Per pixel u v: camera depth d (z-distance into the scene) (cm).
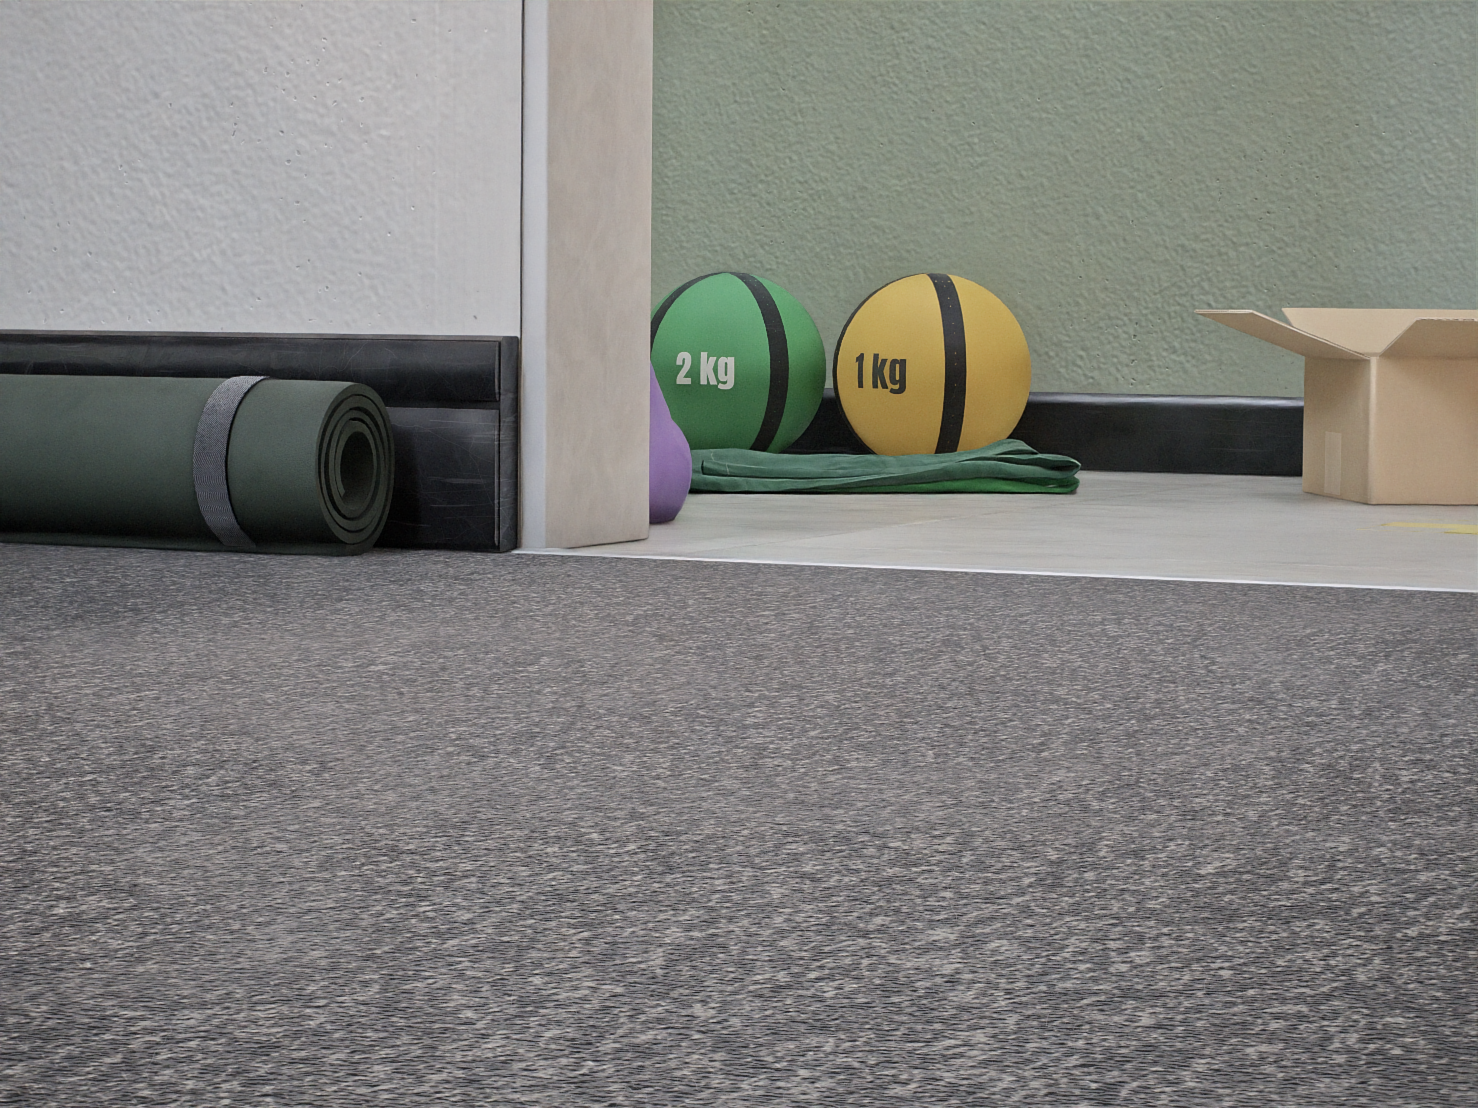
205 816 107.0
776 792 113.6
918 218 358.2
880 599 190.8
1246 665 156.6
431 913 90.3
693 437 346.9
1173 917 90.7
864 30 359.5
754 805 110.6
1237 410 344.4
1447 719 136.2
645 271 237.1
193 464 218.8
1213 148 345.3
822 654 159.7
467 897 92.8
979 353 335.8
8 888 93.5
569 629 171.0
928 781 116.7
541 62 223.7
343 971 82.2
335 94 229.8
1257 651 163.2
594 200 230.0
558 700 139.8
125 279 237.1
